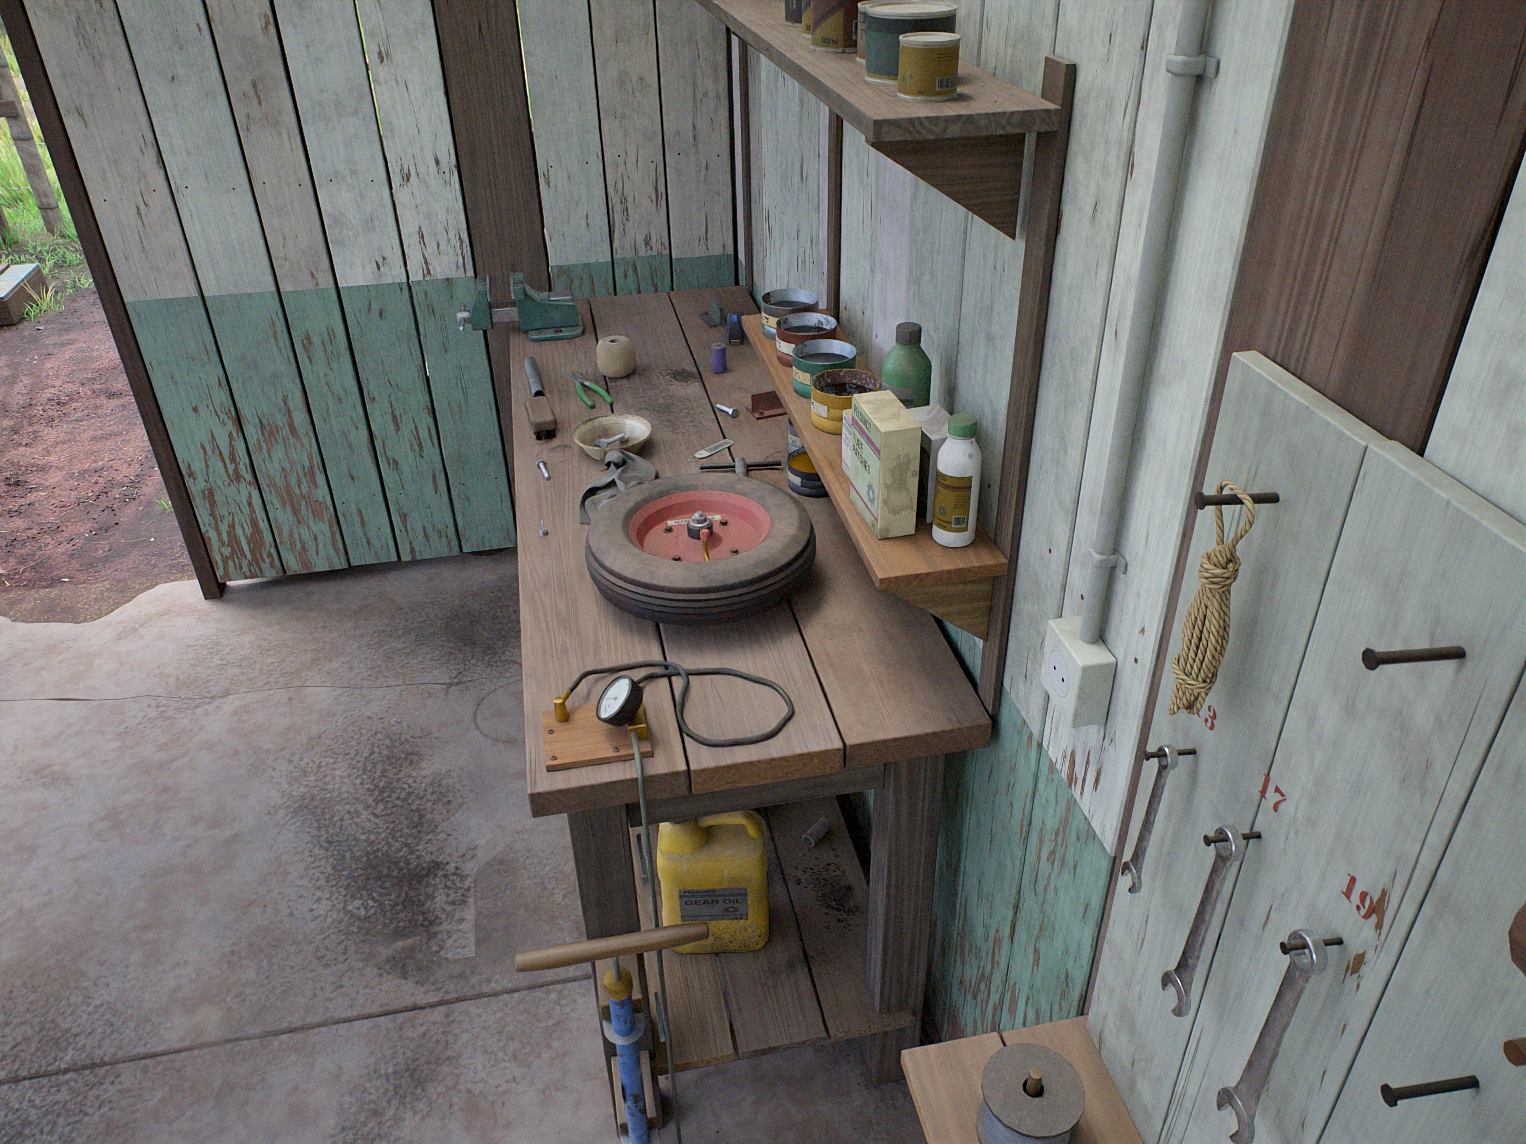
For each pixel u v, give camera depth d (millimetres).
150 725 2856
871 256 1840
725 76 2852
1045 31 1139
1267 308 844
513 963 2234
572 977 2207
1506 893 655
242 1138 1942
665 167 2961
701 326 2731
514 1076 2031
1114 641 1157
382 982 2202
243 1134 1948
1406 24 679
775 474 2096
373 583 3385
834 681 1583
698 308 2835
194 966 2241
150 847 2509
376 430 3159
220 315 2913
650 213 2995
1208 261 910
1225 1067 998
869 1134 1930
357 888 2399
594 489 2051
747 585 1615
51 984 2212
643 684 1584
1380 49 702
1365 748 761
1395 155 700
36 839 2535
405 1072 2040
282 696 2944
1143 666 1103
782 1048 1858
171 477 3111
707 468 2100
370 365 3059
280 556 3368
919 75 1116
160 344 2921
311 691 2960
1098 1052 1276
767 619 1710
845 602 1744
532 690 1577
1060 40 1110
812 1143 1918
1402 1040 761
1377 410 743
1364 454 729
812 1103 1978
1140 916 1125
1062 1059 1186
